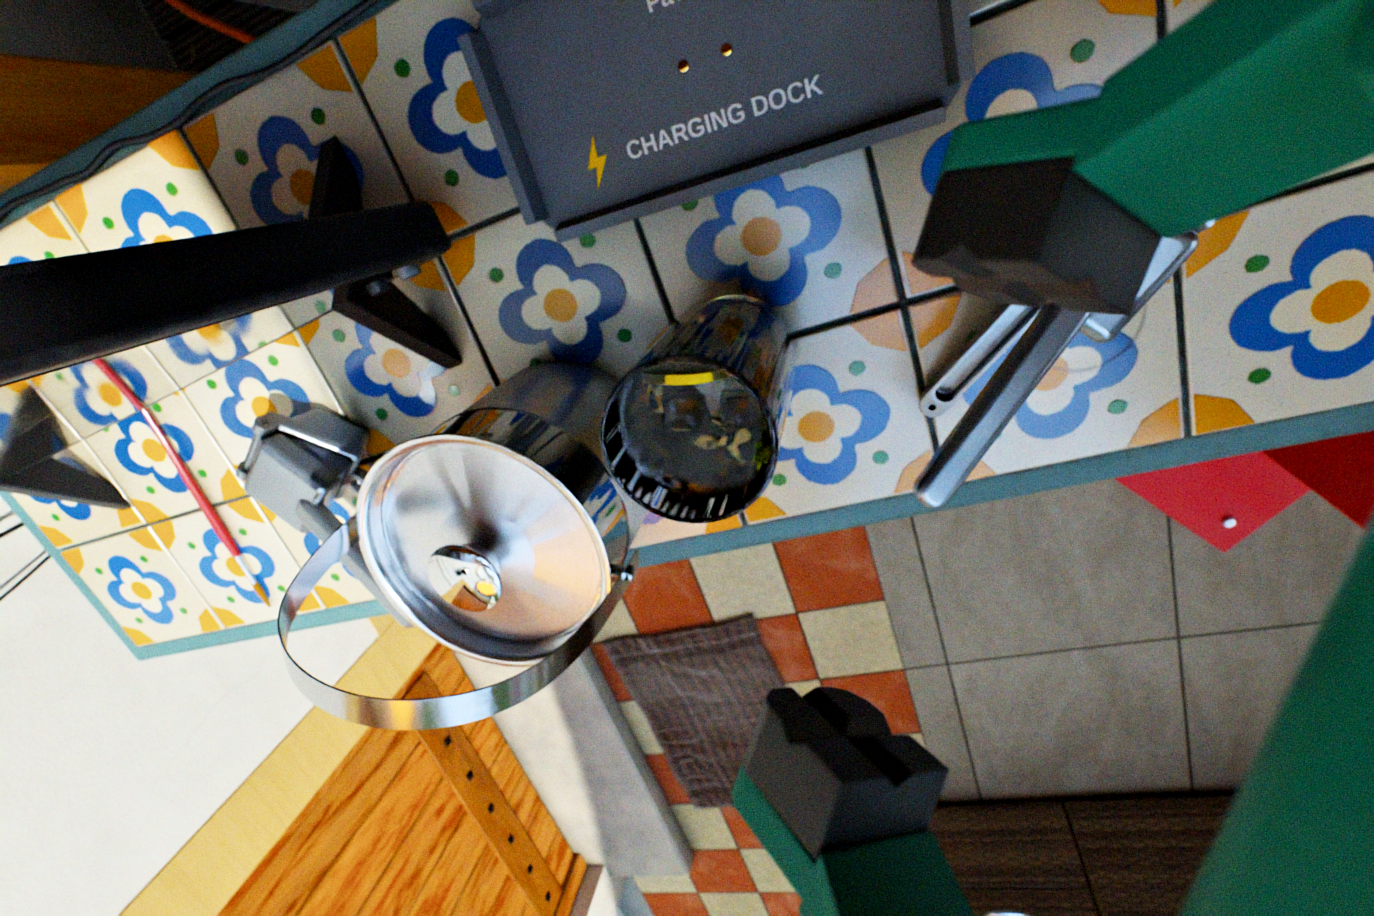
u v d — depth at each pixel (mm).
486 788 1696
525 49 361
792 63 337
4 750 841
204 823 1028
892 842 75
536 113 374
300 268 279
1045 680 1454
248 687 1133
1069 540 1299
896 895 70
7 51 1010
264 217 454
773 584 1495
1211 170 57
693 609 1576
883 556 1404
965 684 1505
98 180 470
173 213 469
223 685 1097
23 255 513
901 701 1565
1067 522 1283
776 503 468
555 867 1896
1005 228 63
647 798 1815
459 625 406
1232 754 1435
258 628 662
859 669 1550
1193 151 55
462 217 425
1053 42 322
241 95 420
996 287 75
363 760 1394
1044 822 1525
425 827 1504
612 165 378
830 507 461
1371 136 54
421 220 363
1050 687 1459
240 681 1123
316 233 292
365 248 318
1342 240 332
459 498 355
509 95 373
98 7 1152
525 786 1853
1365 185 321
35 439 356
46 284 194
